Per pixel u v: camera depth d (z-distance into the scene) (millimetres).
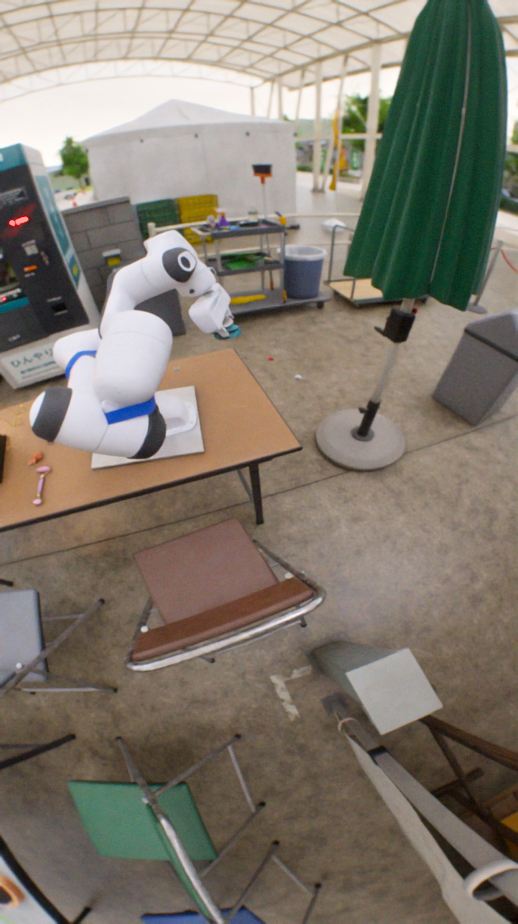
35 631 803
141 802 457
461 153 460
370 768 504
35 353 1949
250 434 972
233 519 1067
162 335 485
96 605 1182
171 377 1150
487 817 374
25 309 1809
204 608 880
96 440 474
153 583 927
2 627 796
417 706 460
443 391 1909
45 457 934
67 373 641
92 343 664
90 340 663
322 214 2808
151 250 561
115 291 584
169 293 2172
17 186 1011
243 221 2076
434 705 456
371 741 532
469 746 454
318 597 628
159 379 485
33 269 1465
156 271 554
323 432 1766
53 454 941
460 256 701
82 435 459
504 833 266
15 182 987
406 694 480
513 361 1395
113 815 410
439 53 226
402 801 297
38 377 2121
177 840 252
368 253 829
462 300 799
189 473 889
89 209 1893
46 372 2115
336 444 1705
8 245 1275
